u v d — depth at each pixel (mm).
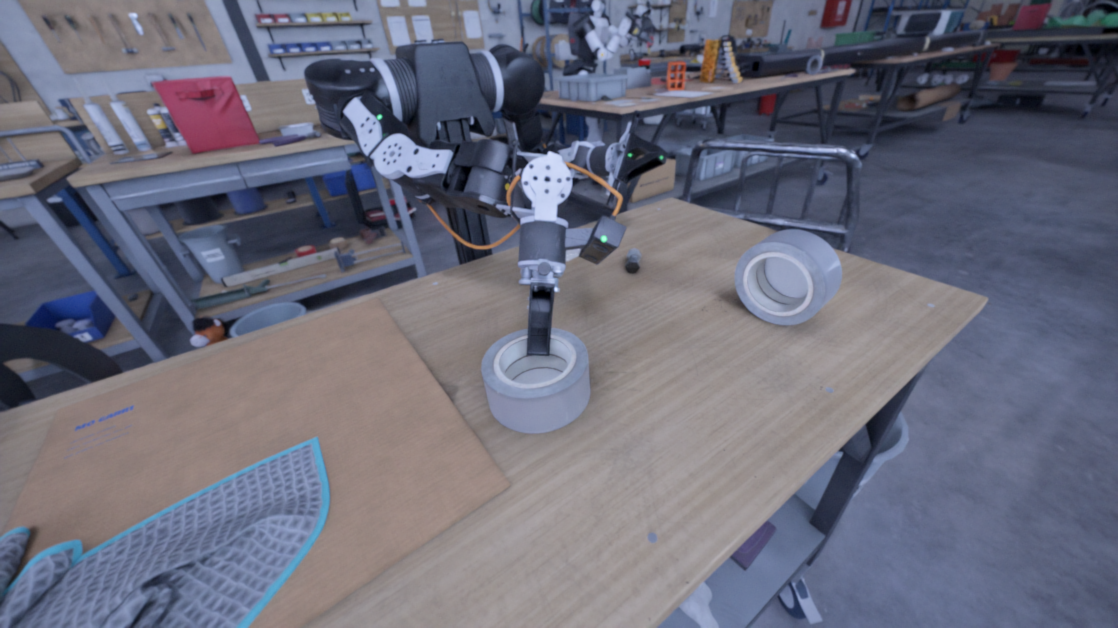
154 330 1984
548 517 333
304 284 2209
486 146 485
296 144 1887
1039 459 1324
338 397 459
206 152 1831
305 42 4622
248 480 371
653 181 2686
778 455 370
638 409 425
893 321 526
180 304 1922
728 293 604
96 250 3351
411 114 686
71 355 1554
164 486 373
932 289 583
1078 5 11766
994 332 1864
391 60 656
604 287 638
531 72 764
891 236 2754
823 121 3359
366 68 632
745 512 328
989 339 1826
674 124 6657
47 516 355
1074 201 3082
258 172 1879
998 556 1094
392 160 526
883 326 518
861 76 10510
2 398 1632
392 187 2235
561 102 2529
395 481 365
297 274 2317
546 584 292
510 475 368
